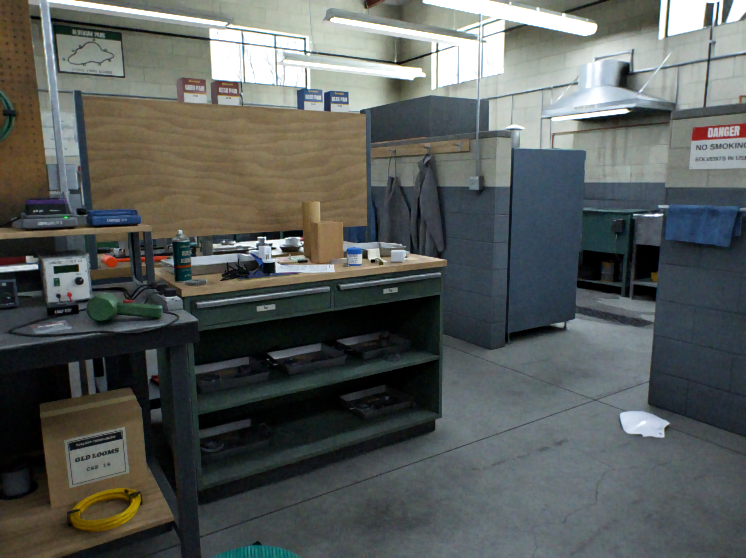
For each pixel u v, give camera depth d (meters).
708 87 5.684
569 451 2.651
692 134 2.838
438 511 2.182
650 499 2.249
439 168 4.519
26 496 1.903
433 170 4.585
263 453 2.450
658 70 6.093
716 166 2.758
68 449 1.831
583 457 2.592
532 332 4.708
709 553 1.923
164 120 2.534
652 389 3.168
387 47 9.744
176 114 2.558
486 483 2.379
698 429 2.867
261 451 2.468
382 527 2.085
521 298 4.372
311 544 1.992
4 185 2.017
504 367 3.841
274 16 8.587
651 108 5.781
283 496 2.297
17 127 2.014
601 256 6.923
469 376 3.673
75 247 2.189
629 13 6.300
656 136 6.187
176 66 7.927
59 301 1.721
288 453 2.447
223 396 2.283
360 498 2.277
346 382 3.185
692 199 2.874
